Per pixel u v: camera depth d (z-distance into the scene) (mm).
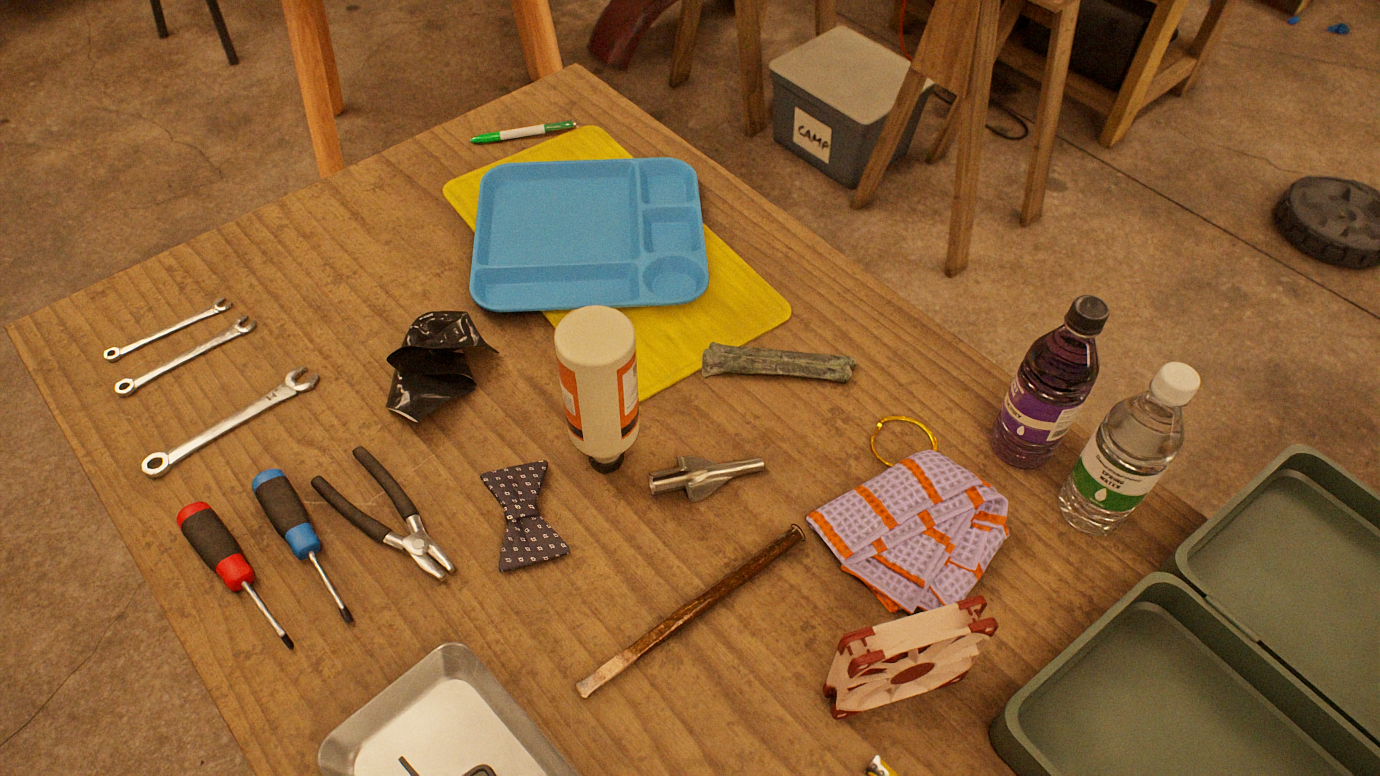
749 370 985
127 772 1552
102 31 2942
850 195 2492
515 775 724
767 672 792
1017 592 841
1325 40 3006
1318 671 782
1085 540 875
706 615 824
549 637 809
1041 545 871
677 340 1019
